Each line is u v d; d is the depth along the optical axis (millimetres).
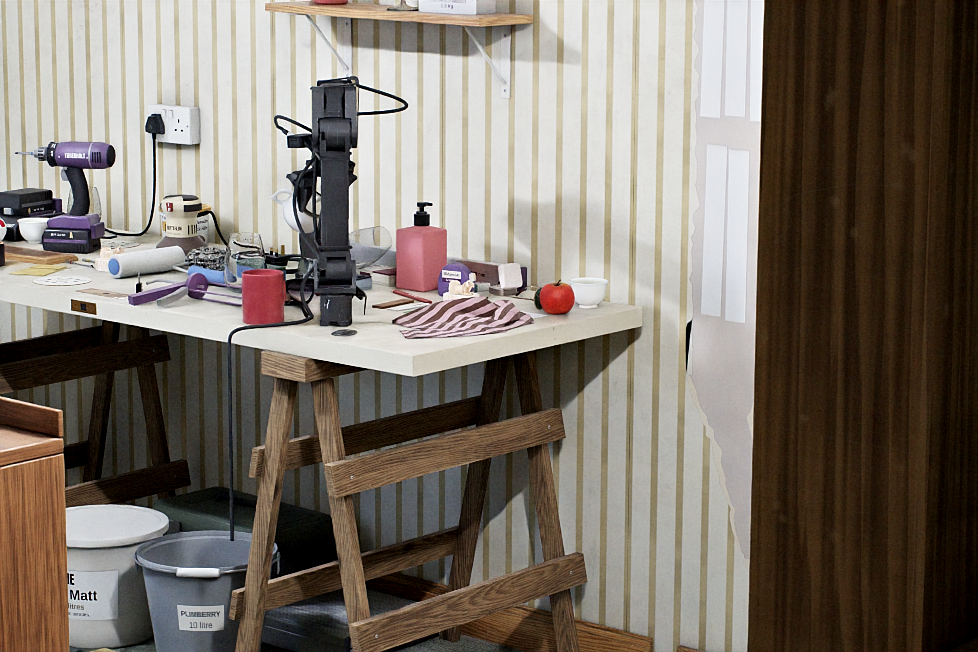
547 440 5028
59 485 2640
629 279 4957
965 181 462
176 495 5602
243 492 5633
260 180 5627
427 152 5274
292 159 5549
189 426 5904
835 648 485
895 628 475
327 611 5324
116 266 5189
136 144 5893
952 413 469
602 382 5040
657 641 5037
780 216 480
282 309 4688
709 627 4942
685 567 4962
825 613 485
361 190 5419
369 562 5073
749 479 4827
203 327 4744
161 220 5621
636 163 4906
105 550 5205
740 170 4741
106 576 5218
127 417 6052
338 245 4654
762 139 480
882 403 470
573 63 4977
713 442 4873
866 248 468
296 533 5365
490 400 5152
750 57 4689
